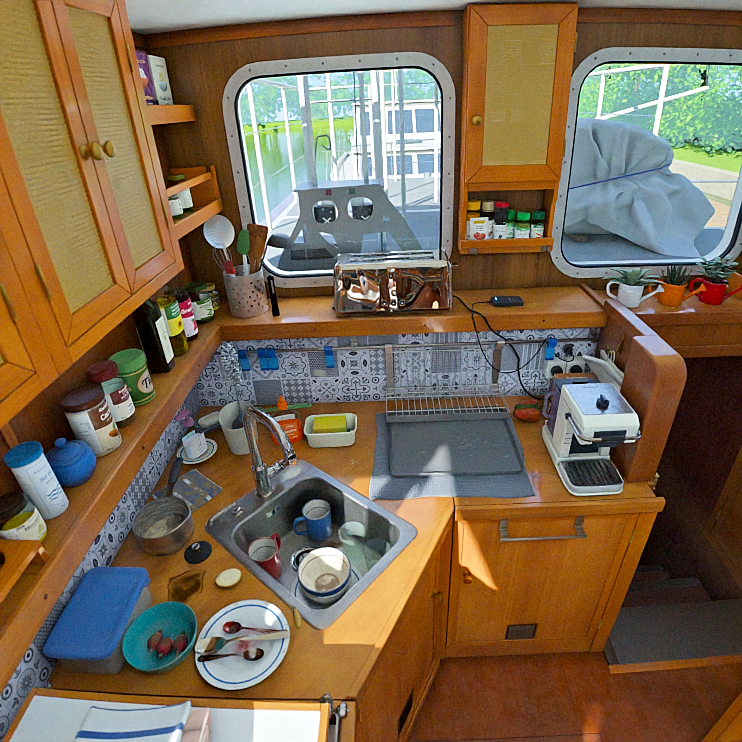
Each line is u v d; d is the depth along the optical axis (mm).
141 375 1141
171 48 1375
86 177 736
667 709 1454
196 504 1299
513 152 1416
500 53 1285
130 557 1158
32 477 789
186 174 1546
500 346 1573
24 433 883
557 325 1531
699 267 1691
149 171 945
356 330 1550
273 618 986
